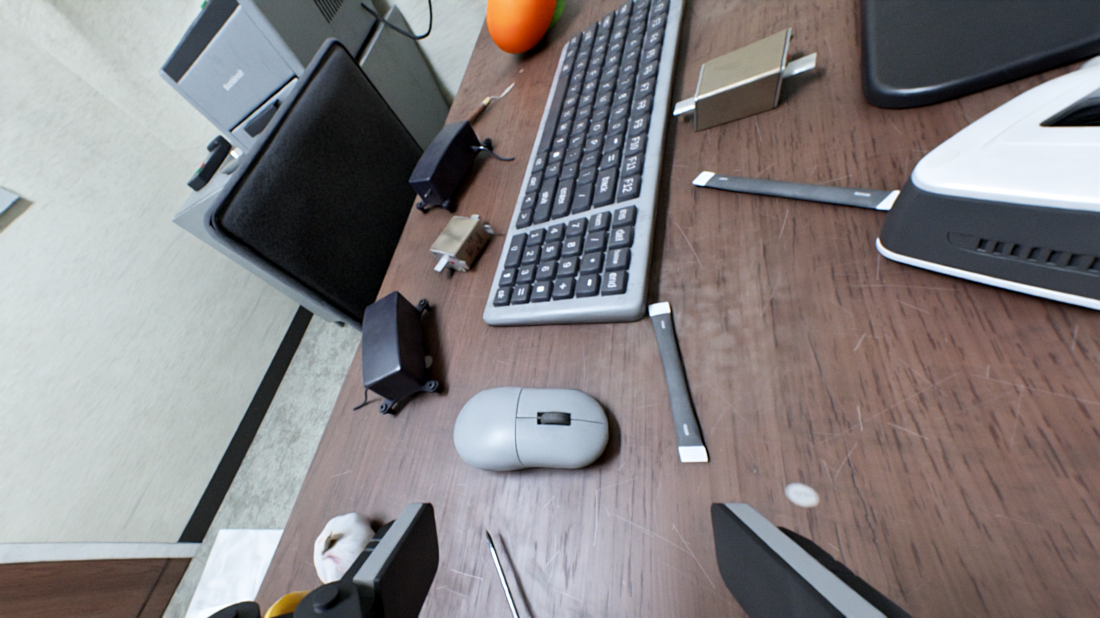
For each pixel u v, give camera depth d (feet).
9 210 4.082
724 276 0.788
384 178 2.154
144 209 4.950
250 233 1.571
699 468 0.651
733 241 0.815
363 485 1.058
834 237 0.718
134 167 4.896
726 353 0.715
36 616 4.185
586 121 1.190
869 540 0.522
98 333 4.545
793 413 0.622
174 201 5.221
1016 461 0.501
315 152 1.804
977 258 0.557
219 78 2.649
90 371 4.481
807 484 0.574
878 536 0.520
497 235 1.277
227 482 5.642
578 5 1.758
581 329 0.914
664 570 0.612
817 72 0.910
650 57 1.151
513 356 0.988
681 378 0.718
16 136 4.162
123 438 4.699
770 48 0.898
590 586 0.655
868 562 0.514
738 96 0.920
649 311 0.840
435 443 0.990
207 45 2.473
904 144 0.738
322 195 1.816
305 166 1.762
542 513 0.756
